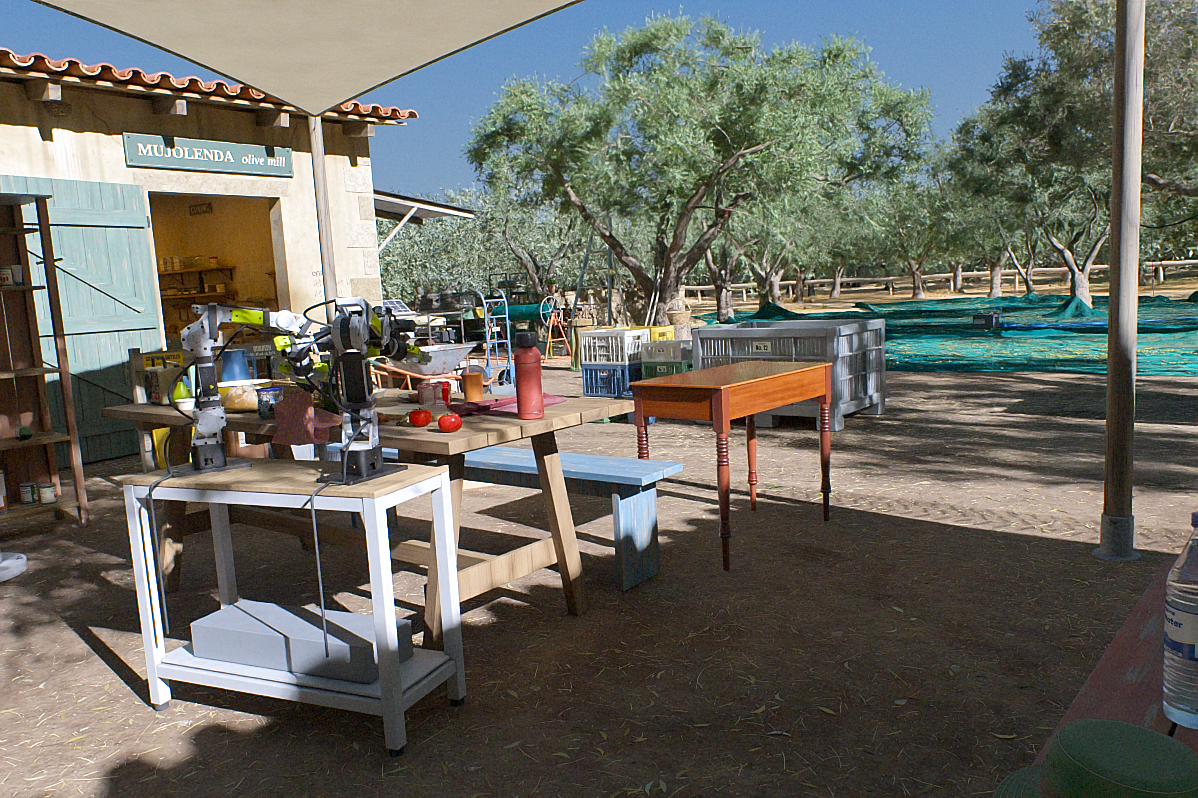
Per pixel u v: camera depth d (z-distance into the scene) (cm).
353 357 228.7
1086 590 311.7
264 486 227.4
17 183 630.7
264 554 411.7
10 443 459.6
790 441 619.6
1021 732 219.5
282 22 405.6
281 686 235.8
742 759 214.4
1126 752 103.0
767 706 240.0
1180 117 1228.6
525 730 233.9
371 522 215.2
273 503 227.1
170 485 240.7
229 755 229.4
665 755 217.9
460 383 942.7
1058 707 230.7
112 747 236.6
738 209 1262.5
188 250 1099.4
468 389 312.9
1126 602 298.8
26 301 486.0
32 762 231.0
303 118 875.4
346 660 233.0
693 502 464.4
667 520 432.7
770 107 1293.1
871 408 715.5
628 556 337.1
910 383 902.2
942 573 337.0
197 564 401.5
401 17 410.8
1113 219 328.5
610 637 292.8
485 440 244.8
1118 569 330.6
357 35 430.0
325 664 236.2
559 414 274.3
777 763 211.7
